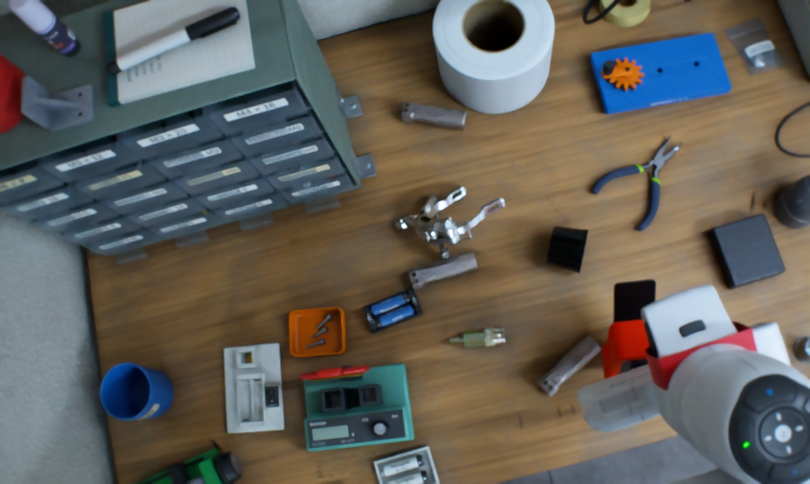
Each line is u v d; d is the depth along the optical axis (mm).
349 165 898
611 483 1672
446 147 978
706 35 953
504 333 906
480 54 891
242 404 916
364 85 1017
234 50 669
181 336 957
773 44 959
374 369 896
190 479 894
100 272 996
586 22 957
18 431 770
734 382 448
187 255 985
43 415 828
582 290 907
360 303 939
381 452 887
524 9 899
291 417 912
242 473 901
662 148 935
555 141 962
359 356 921
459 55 894
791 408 424
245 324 950
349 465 888
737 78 953
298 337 934
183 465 890
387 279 942
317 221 974
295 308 947
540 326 903
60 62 702
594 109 966
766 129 930
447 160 973
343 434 855
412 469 874
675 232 911
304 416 910
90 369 970
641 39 984
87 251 1007
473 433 880
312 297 948
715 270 892
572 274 914
